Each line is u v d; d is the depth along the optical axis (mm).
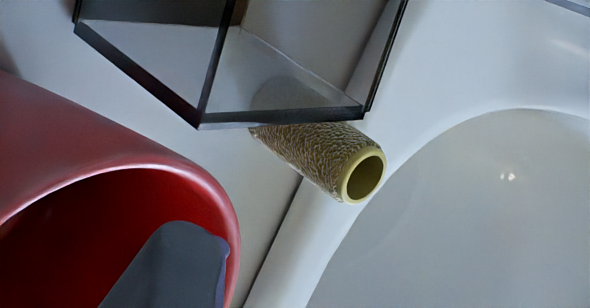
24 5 319
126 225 325
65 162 241
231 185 430
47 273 337
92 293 328
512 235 779
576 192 745
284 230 458
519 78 512
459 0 444
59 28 332
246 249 459
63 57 339
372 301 765
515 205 773
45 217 346
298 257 459
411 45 436
